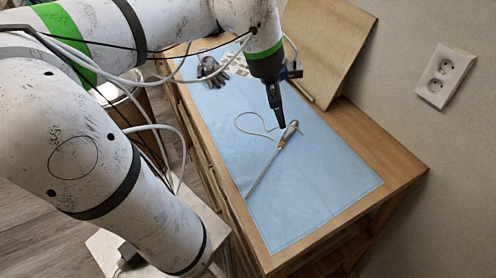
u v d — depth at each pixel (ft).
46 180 0.739
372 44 2.622
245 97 3.168
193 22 1.684
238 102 3.101
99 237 2.591
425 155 2.444
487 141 1.939
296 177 2.349
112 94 4.471
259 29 1.680
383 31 2.465
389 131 2.749
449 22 1.938
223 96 3.182
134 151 1.031
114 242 2.557
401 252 3.119
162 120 7.259
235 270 3.392
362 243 3.177
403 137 2.610
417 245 2.858
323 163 2.461
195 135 4.292
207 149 2.596
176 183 3.038
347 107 3.045
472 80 1.912
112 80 1.348
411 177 2.355
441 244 2.571
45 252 4.758
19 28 0.936
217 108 3.022
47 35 1.030
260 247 1.916
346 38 2.720
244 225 2.034
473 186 2.127
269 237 1.966
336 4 2.827
